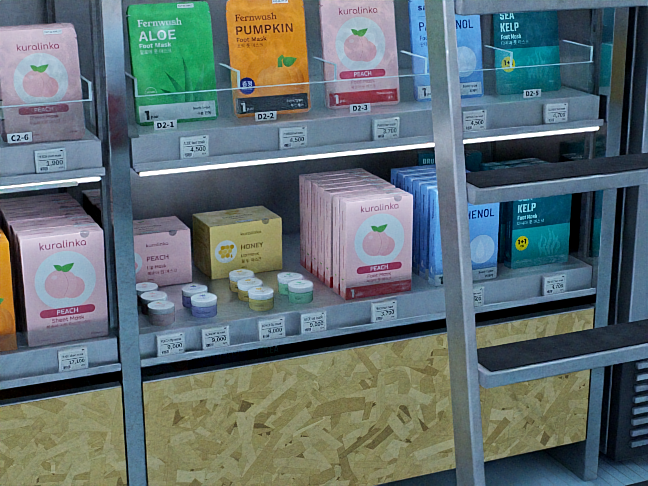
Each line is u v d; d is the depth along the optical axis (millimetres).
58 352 1896
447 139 1599
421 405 2189
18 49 1798
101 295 1925
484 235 2178
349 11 2058
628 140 2265
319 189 2154
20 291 1916
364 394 2135
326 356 2084
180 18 1948
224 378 2018
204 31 1966
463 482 1673
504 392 2255
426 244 2181
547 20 2208
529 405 2286
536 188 1623
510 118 2117
